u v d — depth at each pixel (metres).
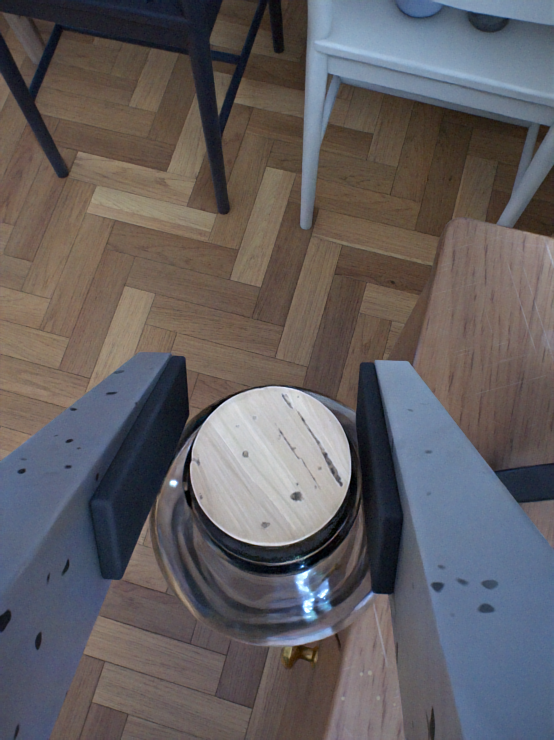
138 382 0.070
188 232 1.256
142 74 1.356
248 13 1.387
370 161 1.284
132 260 1.244
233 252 1.241
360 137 1.298
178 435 0.077
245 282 1.224
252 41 1.133
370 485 0.059
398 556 0.052
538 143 1.280
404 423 0.061
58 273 1.242
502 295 0.354
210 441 0.055
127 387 0.069
